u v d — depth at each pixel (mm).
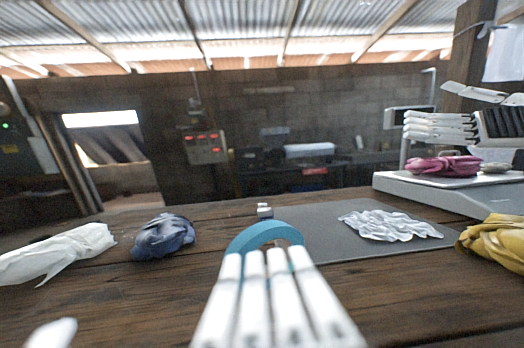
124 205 2858
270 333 171
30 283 276
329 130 2470
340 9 1552
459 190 381
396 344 155
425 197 443
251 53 2054
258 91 2240
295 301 89
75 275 286
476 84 620
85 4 1313
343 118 2444
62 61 1923
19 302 238
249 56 2124
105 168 3522
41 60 1867
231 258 138
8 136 1942
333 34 1885
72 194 2288
